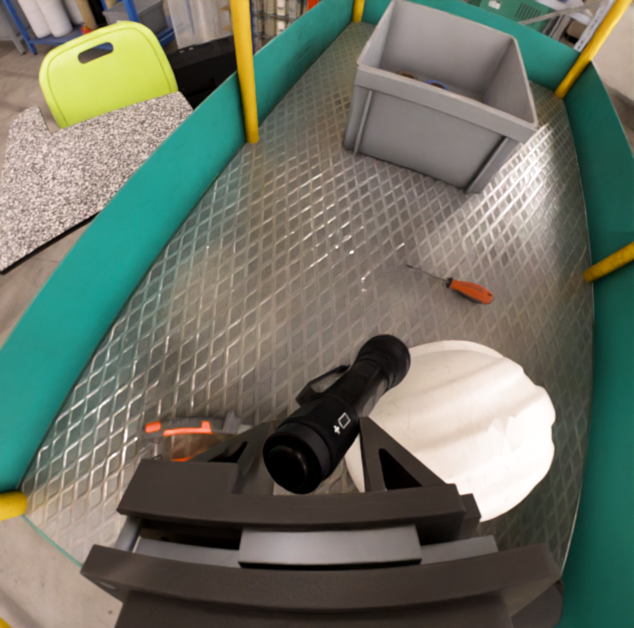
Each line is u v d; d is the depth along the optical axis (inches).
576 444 13.28
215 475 2.84
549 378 14.95
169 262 17.57
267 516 2.39
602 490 10.98
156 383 14.58
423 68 26.40
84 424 13.46
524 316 16.60
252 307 16.51
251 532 2.35
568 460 12.93
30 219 21.37
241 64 16.40
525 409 9.28
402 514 2.23
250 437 4.15
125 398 14.17
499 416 9.28
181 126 15.04
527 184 21.50
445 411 9.71
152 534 2.71
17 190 22.75
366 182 20.67
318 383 5.54
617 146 18.22
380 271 17.67
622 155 17.50
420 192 20.47
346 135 20.96
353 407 4.56
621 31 60.07
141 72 33.93
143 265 16.94
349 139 21.10
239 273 17.38
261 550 2.19
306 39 24.30
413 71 27.08
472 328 16.24
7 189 22.83
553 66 27.06
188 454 13.21
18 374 10.71
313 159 21.49
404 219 19.38
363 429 4.29
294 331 15.99
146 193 14.76
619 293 15.11
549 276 17.87
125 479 12.51
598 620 7.14
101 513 11.72
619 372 13.19
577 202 21.06
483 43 22.01
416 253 18.28
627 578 7.24
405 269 17.77
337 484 12.83
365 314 16.49
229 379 14.82
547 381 14.88
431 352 14.72
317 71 26.96
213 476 2.83
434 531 2.30
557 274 17.96
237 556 2.31
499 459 8.64
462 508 2.16
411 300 16.91
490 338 15.99
